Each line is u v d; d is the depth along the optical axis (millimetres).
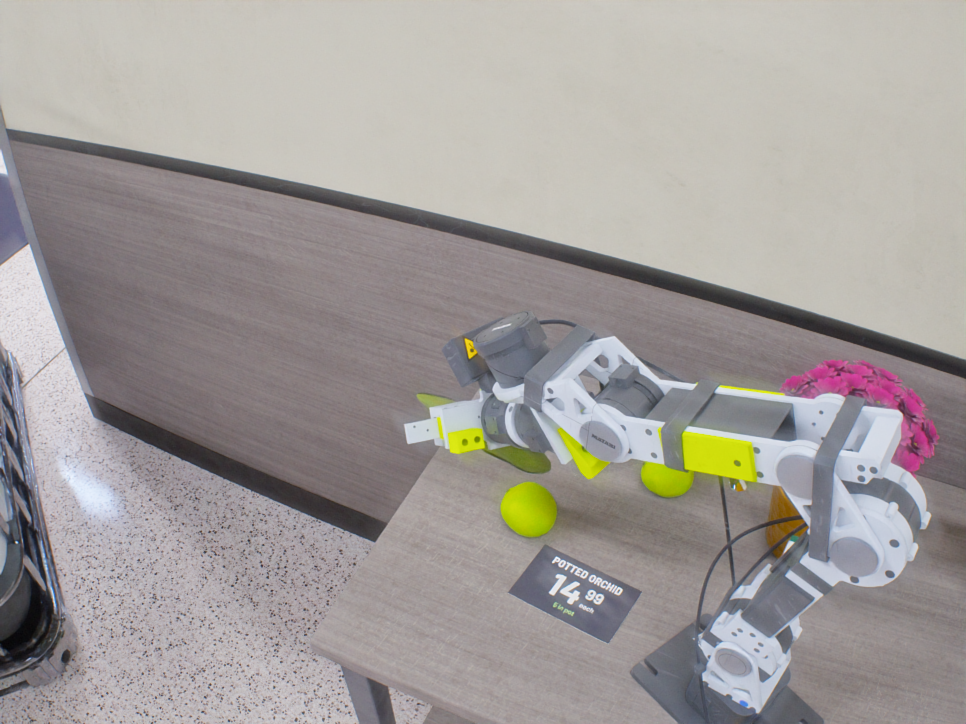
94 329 1932
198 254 1565
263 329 1621
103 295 1816
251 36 1190
